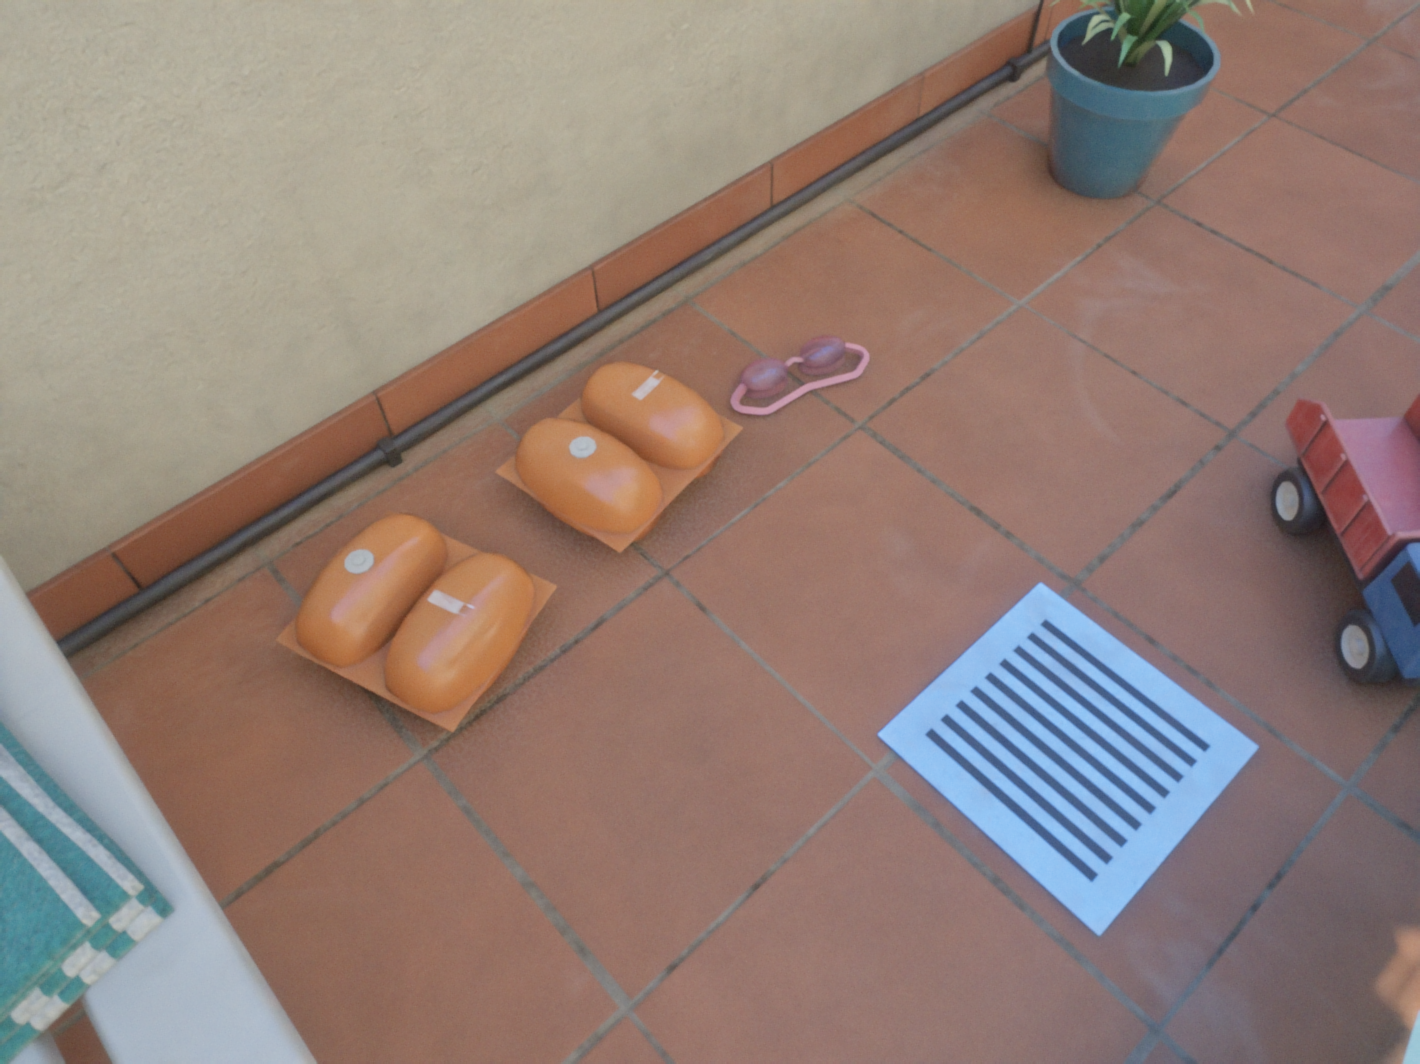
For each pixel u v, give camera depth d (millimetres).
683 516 914
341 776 777
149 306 725
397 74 749
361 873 734
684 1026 673
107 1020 402
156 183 678
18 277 654
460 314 930
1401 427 875
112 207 668
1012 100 1279
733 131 1034
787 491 928
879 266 1103
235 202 723
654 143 968
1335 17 1379
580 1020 676
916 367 1015
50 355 698
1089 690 805
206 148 687
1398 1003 674
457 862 738
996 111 1266
